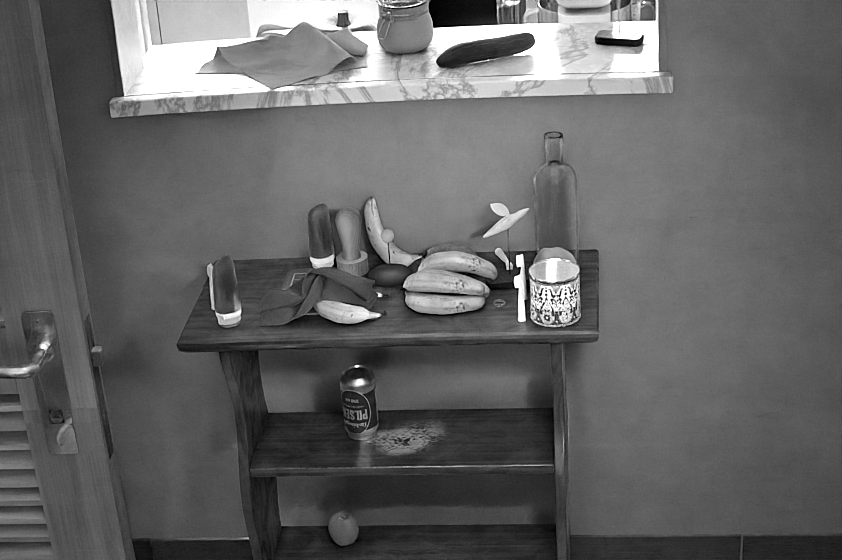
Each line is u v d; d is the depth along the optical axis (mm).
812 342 3006
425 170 2903
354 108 2852
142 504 3360
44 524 2046
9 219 1799
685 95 2775
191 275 3064
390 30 2897
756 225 2893
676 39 2722
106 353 3174
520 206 2923
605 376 3092
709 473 3183
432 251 2894
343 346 2736
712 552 3273
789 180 2839
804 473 3160
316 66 2891
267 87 2838
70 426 1938
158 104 2850
